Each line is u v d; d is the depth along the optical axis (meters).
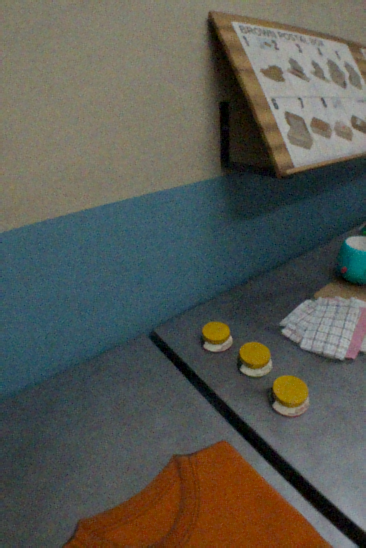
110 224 0.548
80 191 0.493
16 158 0.417
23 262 0.481
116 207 0.543
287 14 0.587
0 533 0.332
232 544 0.299
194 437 0.455
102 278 0.582
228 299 0.766
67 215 0.496
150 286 0.662
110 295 0.609
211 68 0.541
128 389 0.543
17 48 0.358
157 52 0.472
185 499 0.349
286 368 0.561
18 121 0.399
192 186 0.624
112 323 0.639
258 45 0.519
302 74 0.570
